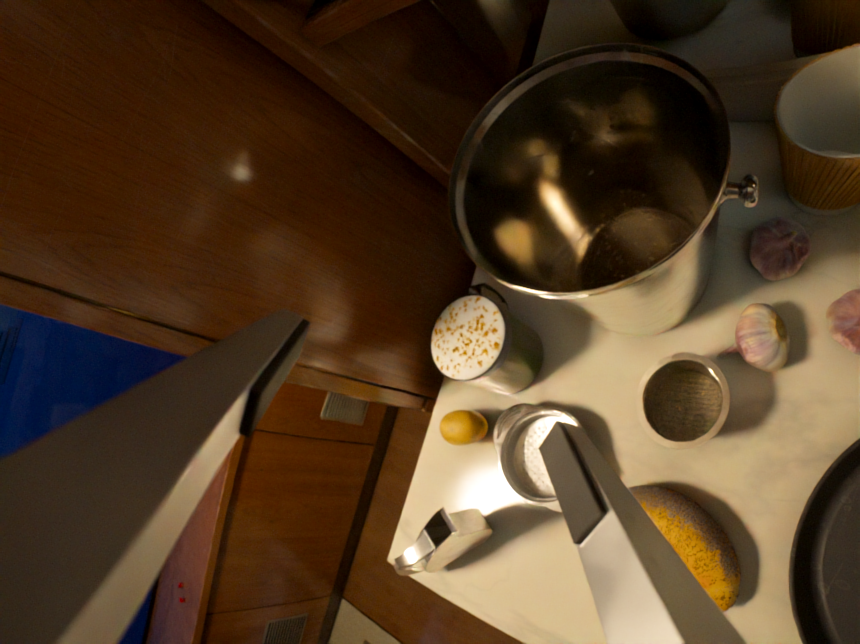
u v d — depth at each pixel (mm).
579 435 97
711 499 325
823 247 314
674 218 411
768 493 297
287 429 1353
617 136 354
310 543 1483
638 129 333
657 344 396
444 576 463
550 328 473
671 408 369
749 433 321
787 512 284
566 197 416
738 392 336
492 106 329
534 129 353
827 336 298
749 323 305
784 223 310
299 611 1476
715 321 365
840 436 275
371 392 488
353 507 1625
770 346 293
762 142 366
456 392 525
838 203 290
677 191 372
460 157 334
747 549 294
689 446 303
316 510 1486
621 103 316
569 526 78
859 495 256
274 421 1312
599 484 78
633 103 308
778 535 283
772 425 310
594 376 428
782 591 270
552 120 348
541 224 411
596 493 76
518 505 438
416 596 1477
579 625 358
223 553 1210
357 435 1588
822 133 311
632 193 419
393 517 1643
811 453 285
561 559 392
